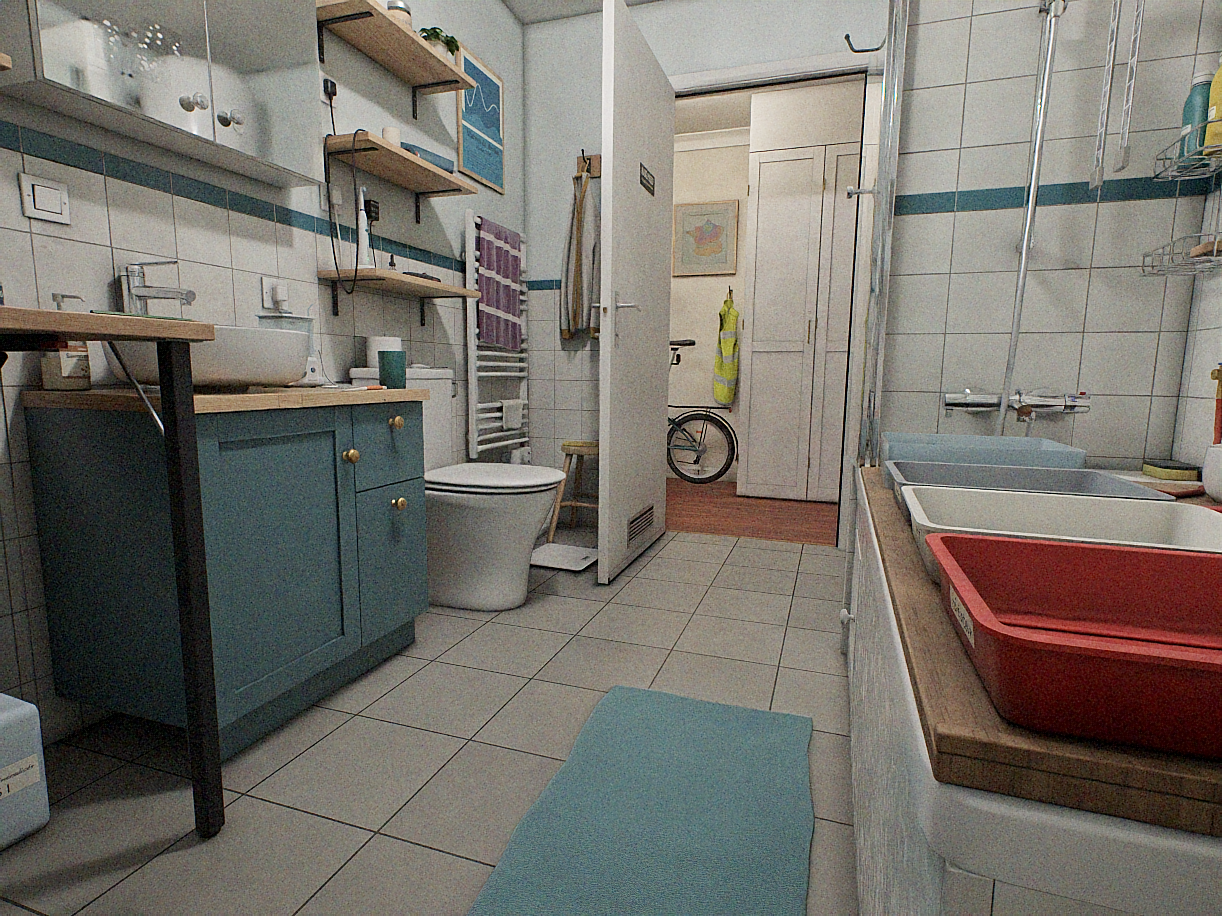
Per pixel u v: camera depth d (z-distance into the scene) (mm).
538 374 3329
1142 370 1537
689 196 4634
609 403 2319
